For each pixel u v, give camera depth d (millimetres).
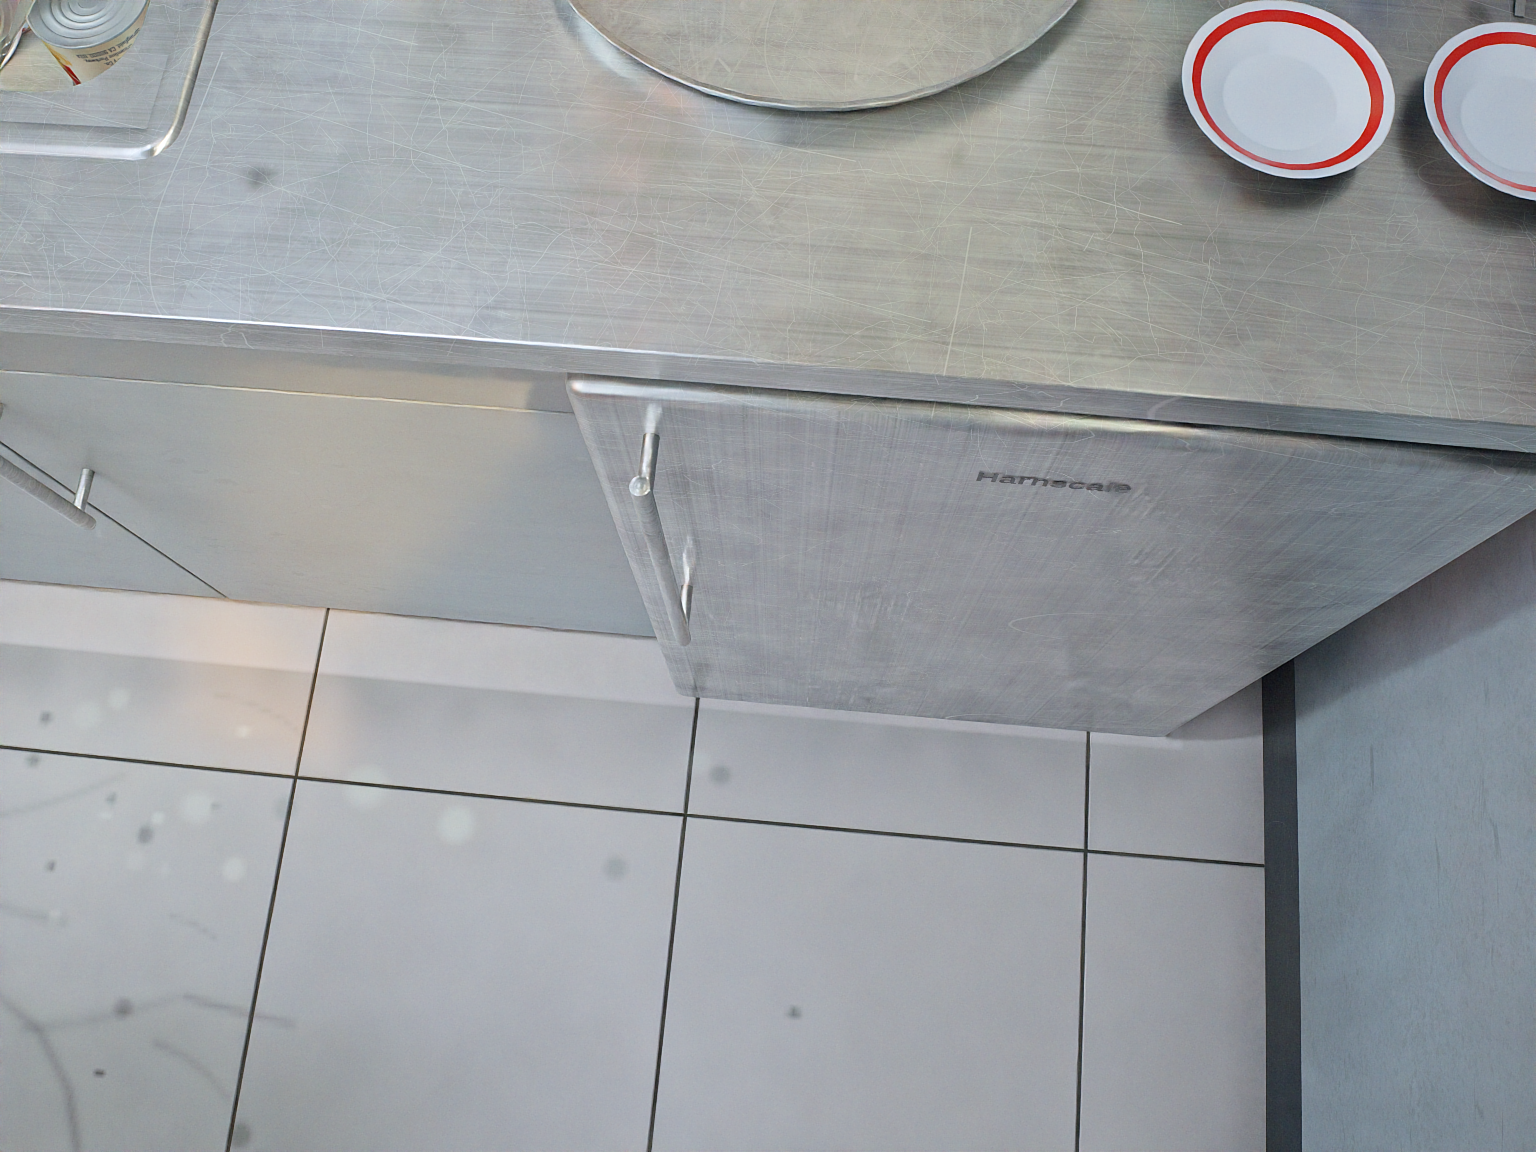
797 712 1487
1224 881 1425
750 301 636
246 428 886
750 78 670
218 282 643
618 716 1487
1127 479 725
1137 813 1448
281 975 1406
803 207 652
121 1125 1361
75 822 1457
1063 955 1404
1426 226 646
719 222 650
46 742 1485
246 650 1515
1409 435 635
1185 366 624
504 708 1491
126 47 802
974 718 1413
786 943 1411
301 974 1406
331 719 1490
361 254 647
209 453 941
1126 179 655
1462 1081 967
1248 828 1442
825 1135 1353
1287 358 625
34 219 656
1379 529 761
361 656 1511
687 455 752
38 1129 1360
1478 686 1002
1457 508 719
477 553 1124
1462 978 984
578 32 685
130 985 1404
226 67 682
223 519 1097
